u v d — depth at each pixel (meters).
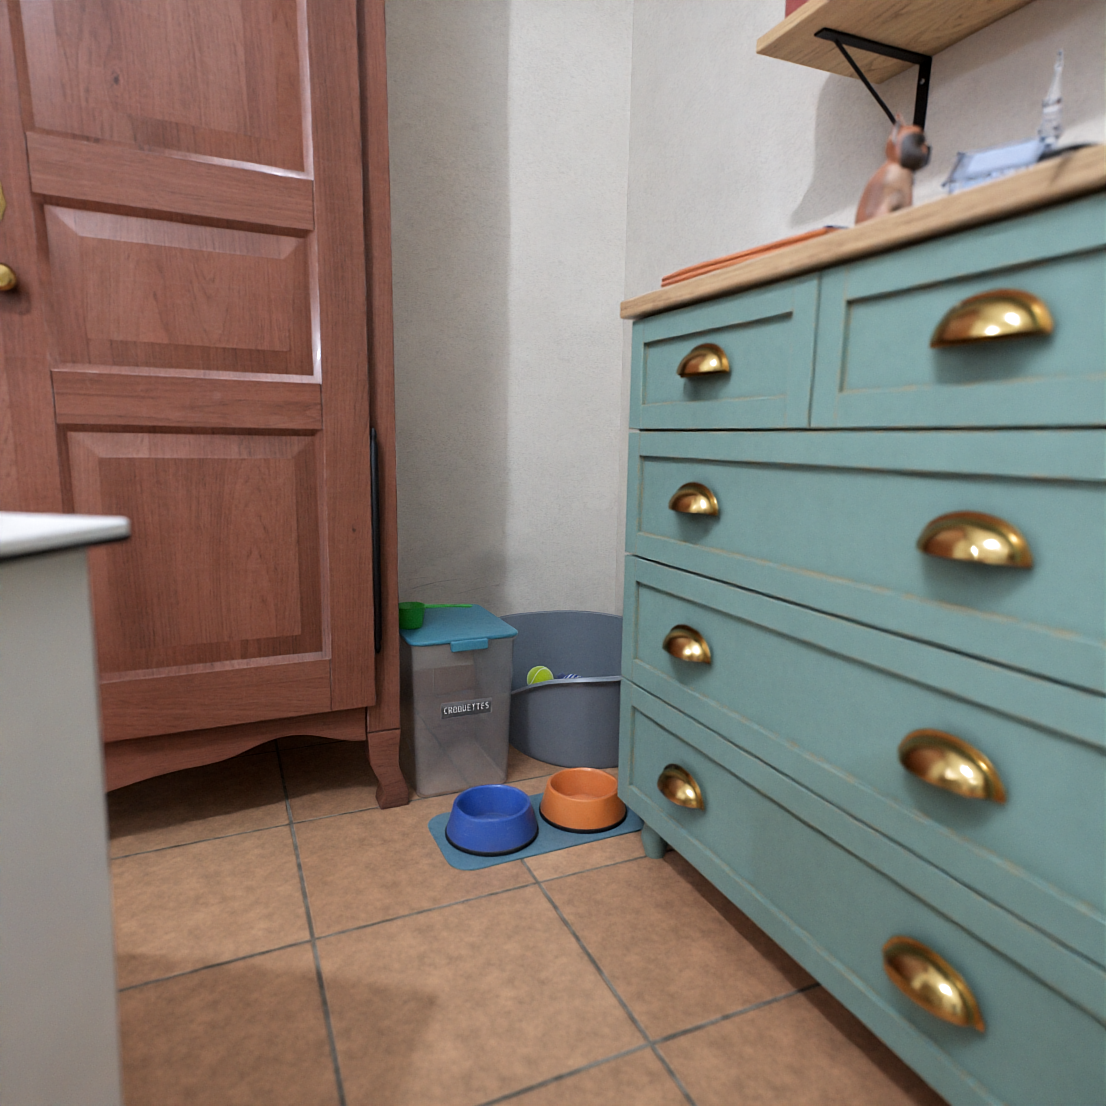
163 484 1.136
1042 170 0.559
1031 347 0.592
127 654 1.152
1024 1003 0.628
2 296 1.026
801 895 0.861
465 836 1.237
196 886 1.147
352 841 1.272
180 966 0.980
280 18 1.113
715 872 0.998
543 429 2.004
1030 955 0.612
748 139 1.554
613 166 1.974
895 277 0.693
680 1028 0.887
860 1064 0.846
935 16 1.060
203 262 1.114
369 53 1.183
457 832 1.249
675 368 1.037
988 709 0.639
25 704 0.434
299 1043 0.860
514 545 2.020
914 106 1.199
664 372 1.063
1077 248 0.552
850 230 0.720
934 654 0.674
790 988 0.955
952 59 1.138
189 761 1.234
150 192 1.075
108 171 1.053
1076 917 0.578
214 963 0.985
